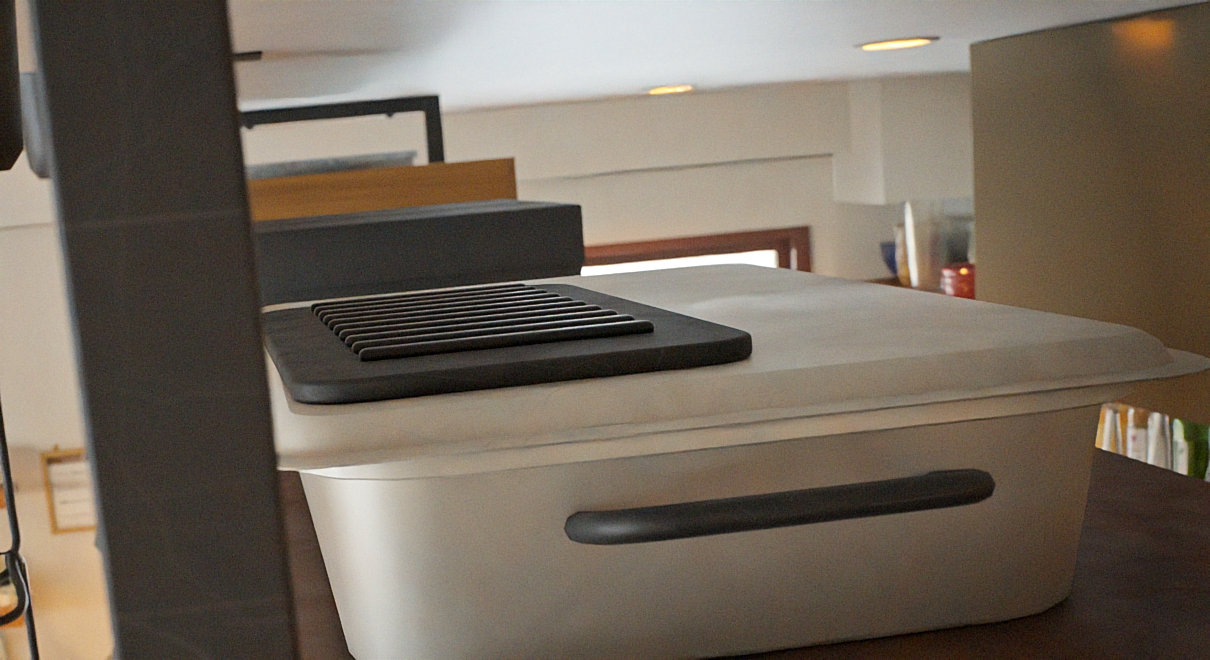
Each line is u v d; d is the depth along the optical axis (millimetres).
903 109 3549
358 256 1079
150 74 212
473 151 3653
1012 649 423
